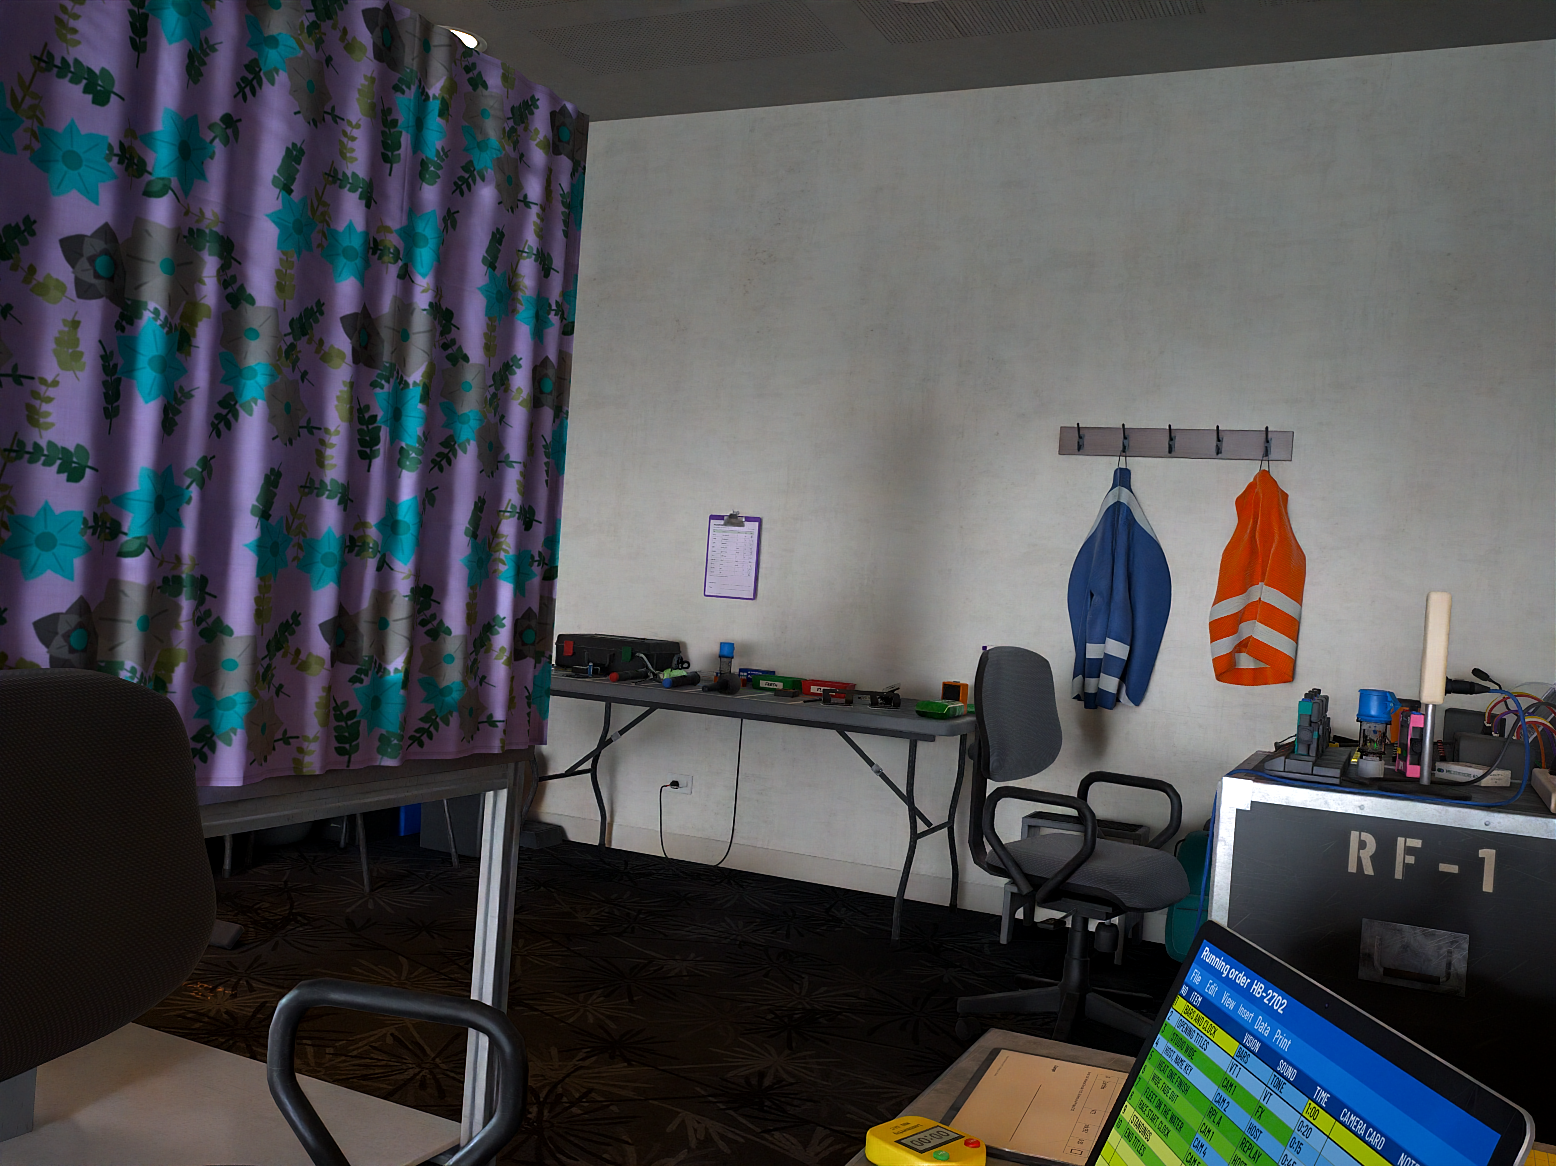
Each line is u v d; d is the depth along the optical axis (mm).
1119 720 4813
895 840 5148
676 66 5091
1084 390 4896
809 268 5358
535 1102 2926
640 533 5645
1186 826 4709
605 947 4160
